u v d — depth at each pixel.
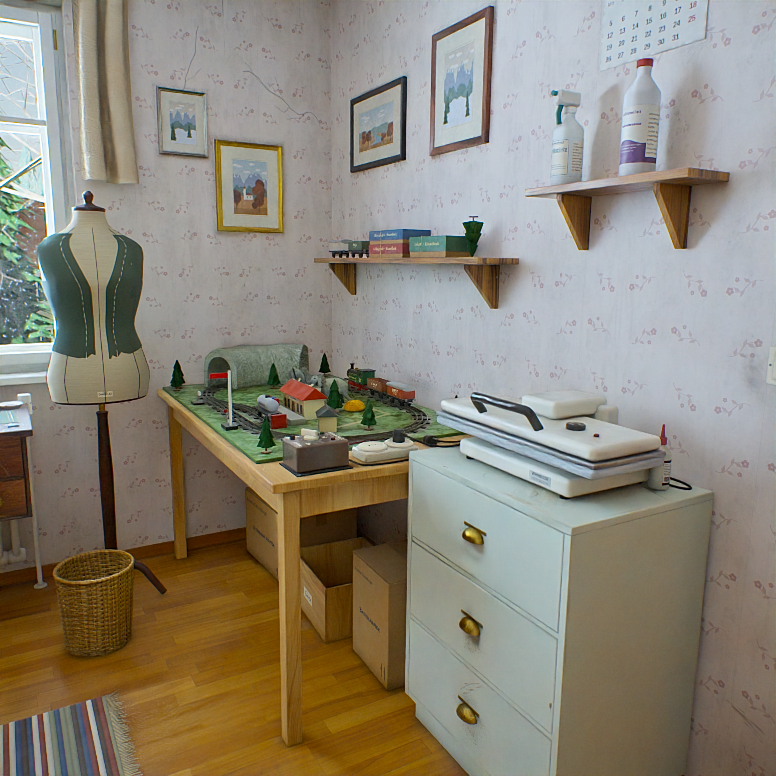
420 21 2.394
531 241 1.984
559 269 1.893
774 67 1.335
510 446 1.536
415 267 2.550
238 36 2.814
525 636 1.432
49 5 2.528
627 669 1.446
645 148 1.509
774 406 1.388
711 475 1.527
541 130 1.912
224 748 1.805
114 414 2.806
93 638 2.197
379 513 2.964
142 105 2.673
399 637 2.041
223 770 1.727
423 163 2.448
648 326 1.646
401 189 2.594
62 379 2.333
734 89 1.410
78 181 2.602
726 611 1.521
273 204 2.989
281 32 2.900
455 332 2.356
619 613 1.401
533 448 1.468
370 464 1.794
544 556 1.360
